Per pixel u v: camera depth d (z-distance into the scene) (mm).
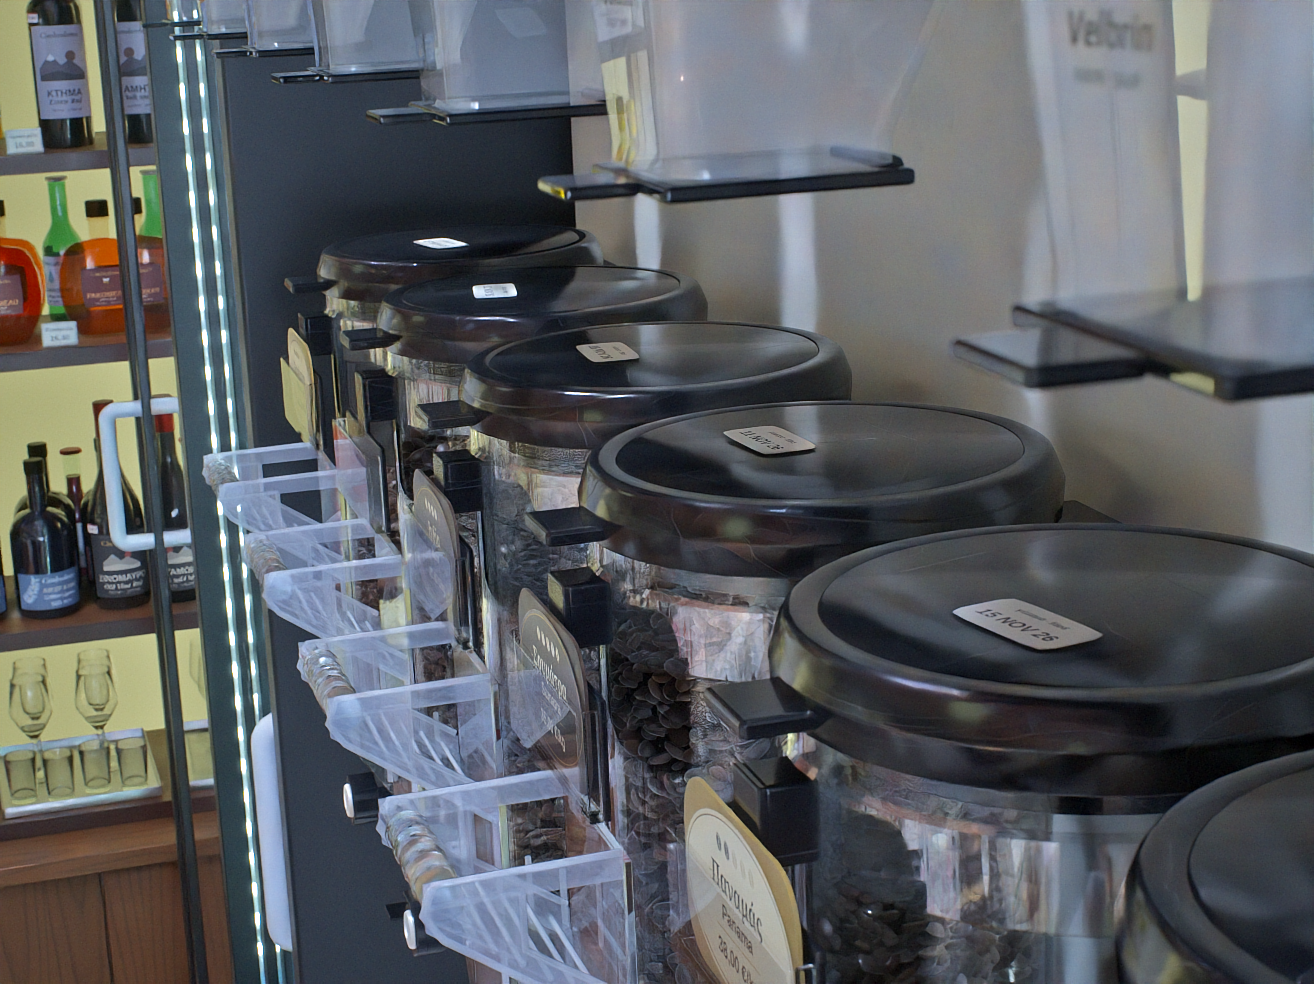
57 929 3207
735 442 830
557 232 1408
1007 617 610
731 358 986
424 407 987
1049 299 902
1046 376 912
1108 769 547
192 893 3119
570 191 1663
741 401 932
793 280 1185
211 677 2389
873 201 1068
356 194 1618
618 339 1042
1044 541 685
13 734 3538
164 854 3213
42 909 3194
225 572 3072
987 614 613
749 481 772
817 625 614
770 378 942
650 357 997
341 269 1335
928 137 998
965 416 856
